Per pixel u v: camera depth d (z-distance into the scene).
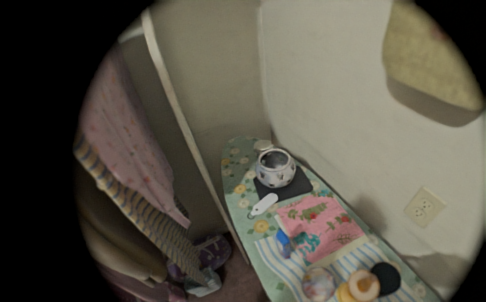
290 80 0.728
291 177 0.633
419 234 0.468
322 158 0.748
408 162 0.427
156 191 0.403
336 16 0.428
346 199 0.713
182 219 0.512
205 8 0.596
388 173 0.493
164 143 0.829
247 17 0.690
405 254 0.538
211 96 0.819
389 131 0.442
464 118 0.286
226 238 1.470
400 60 0.257
